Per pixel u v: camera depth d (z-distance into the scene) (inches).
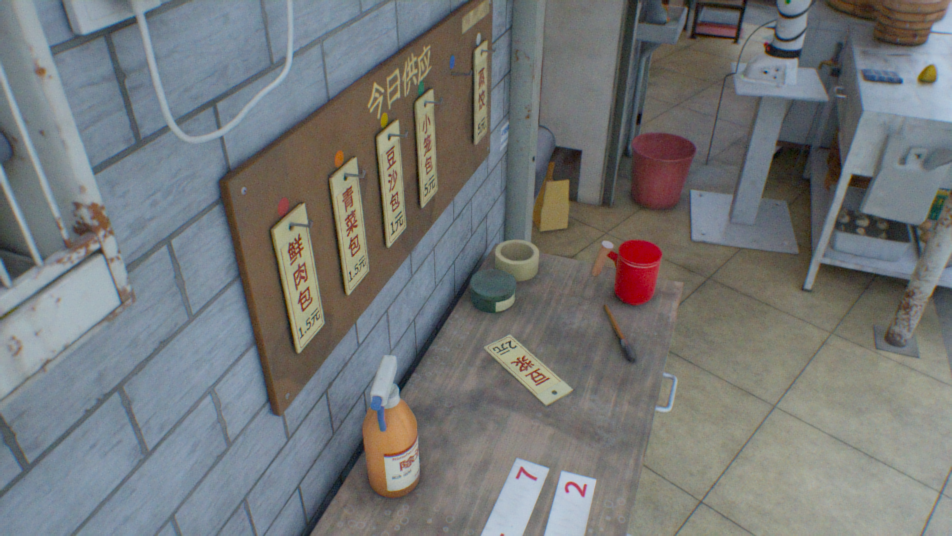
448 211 54.48
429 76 44.37
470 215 59.88
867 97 97.98
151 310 26.14
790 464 84.58
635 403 49.56
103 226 17.69
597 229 126.36
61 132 16.00
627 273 56.38
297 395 37.99
